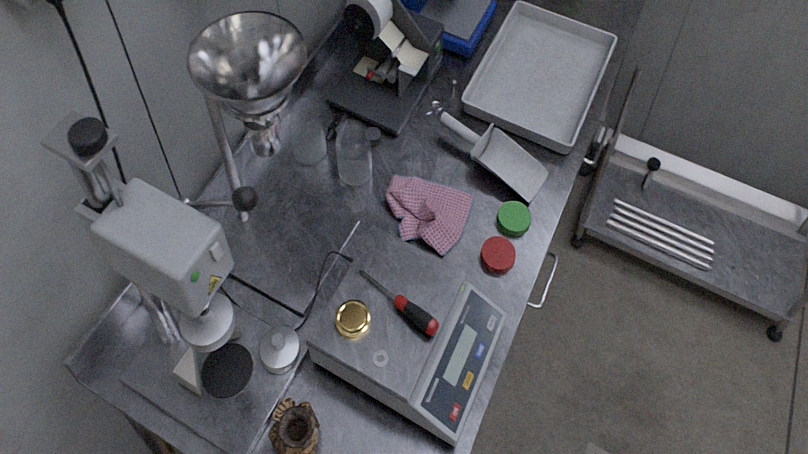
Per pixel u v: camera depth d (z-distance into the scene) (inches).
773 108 89.47
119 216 36.97
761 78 87.62
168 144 53.24
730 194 99.69
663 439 83.56
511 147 60.36
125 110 47.59
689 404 86.20
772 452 82.96
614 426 84.34
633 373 88.42
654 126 100.74
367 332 46.84
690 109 95.82
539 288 95.43
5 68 37.80
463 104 63.81
